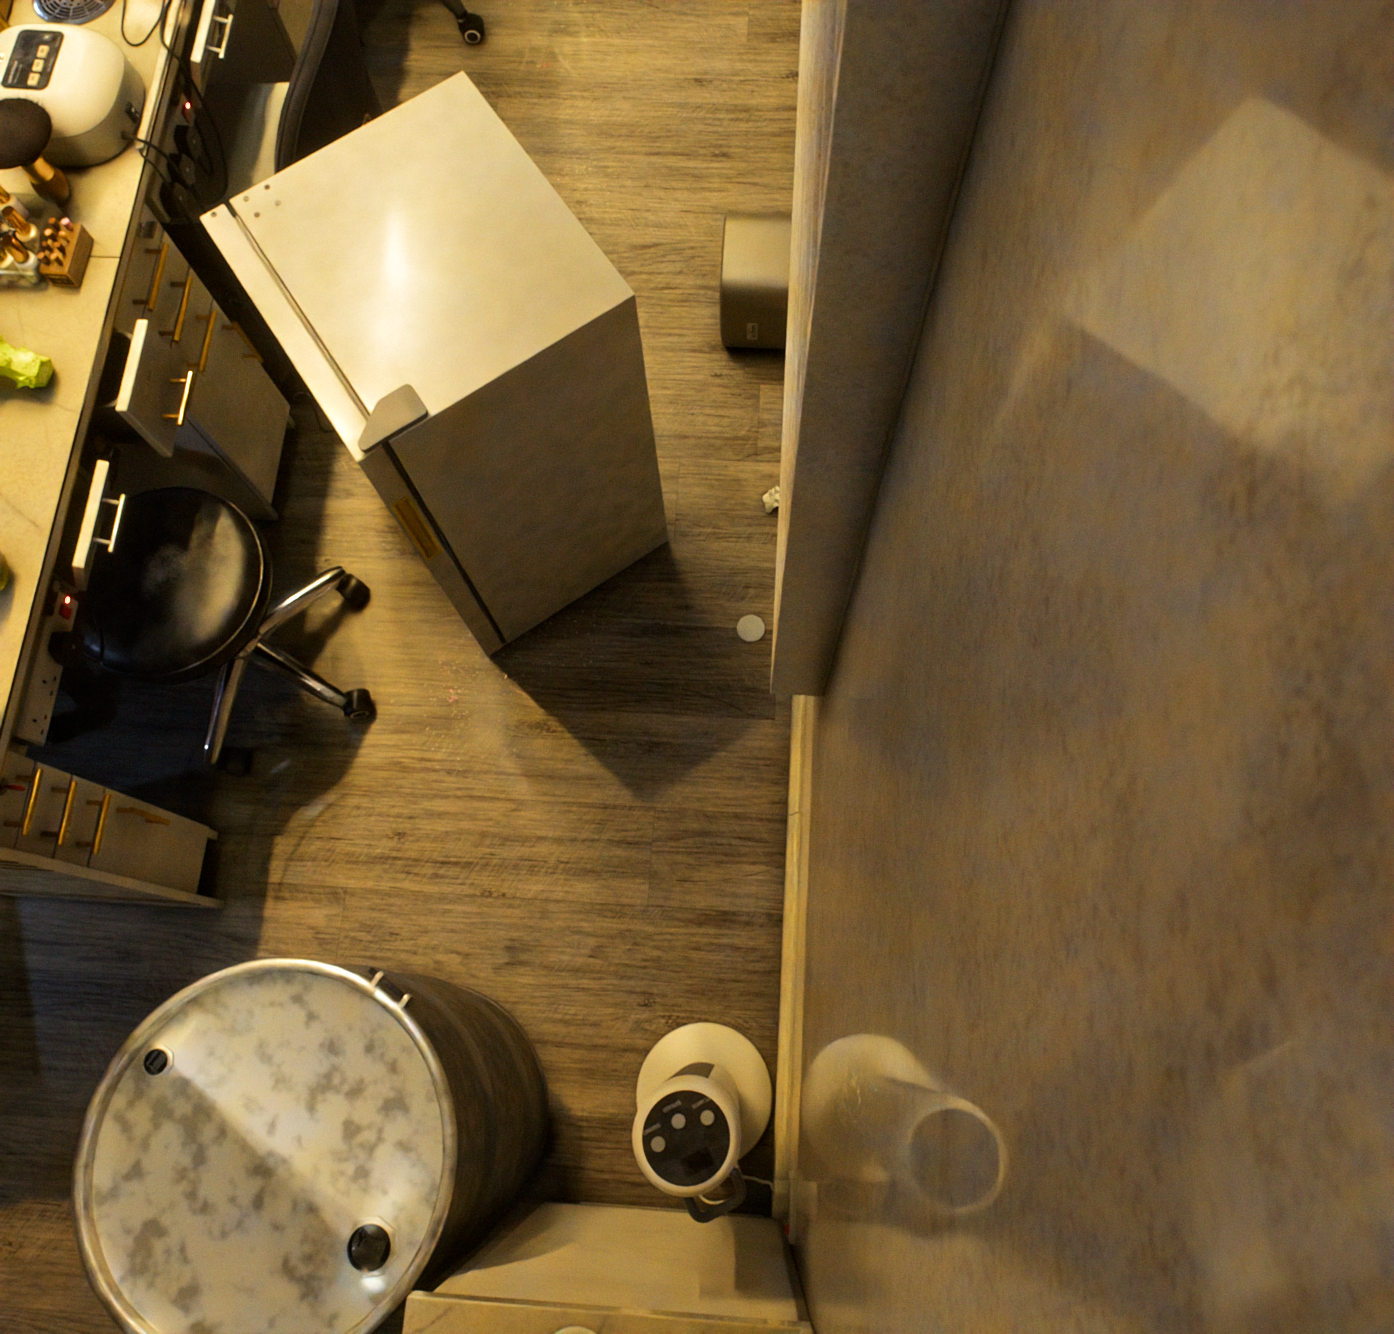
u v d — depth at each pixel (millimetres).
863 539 1085
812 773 1759
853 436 898
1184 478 273
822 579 1185
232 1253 1358
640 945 2151
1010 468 466
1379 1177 177
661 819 2222
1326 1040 195
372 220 1630
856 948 973
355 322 1580
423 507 1736
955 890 538
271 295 1597
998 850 452
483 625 2179
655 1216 1858
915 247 678
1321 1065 196
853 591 1187
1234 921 233
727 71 2764
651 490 2132
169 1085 1417
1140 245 315
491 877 2198
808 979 1599
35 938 2189
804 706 2131
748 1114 2033
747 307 2349
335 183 1652
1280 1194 208
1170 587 279
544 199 1632
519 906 2180
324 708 2310
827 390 836
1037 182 444
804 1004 1662
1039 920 385
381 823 2236
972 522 543
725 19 2813
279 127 1855
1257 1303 215
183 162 1901
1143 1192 276
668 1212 1905
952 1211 506
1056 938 363
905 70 555
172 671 1878
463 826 2229
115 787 2274
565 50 2799
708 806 2227
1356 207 199
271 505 2451
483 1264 1422
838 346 781
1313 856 202
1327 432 205
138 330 1726
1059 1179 346
